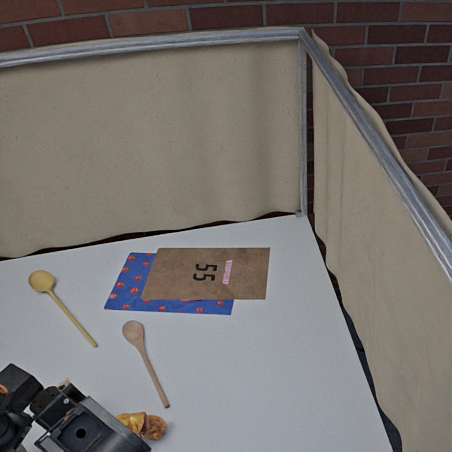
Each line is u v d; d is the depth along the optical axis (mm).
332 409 989
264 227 1404
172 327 1113
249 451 909
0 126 964
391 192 687
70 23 982
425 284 644
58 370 1000
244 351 1079
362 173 844
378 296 852
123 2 989
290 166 1321
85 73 945
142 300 1164
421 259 636
